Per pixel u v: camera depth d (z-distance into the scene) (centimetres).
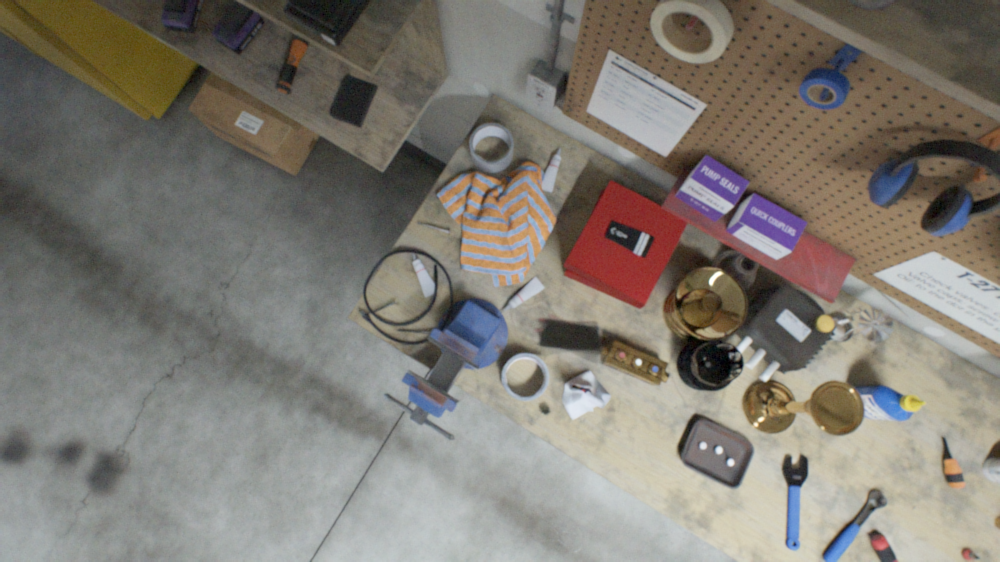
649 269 142.4
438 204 158.5
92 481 234.8
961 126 85.5
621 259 142.9
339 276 247.5
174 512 232.4
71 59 208.0
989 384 148.8
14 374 242.3
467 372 150.9
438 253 156.2
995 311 120.8
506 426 236.4
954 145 84.2
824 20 68.3
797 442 147.0
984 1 68.0
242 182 254.9
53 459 236.4
